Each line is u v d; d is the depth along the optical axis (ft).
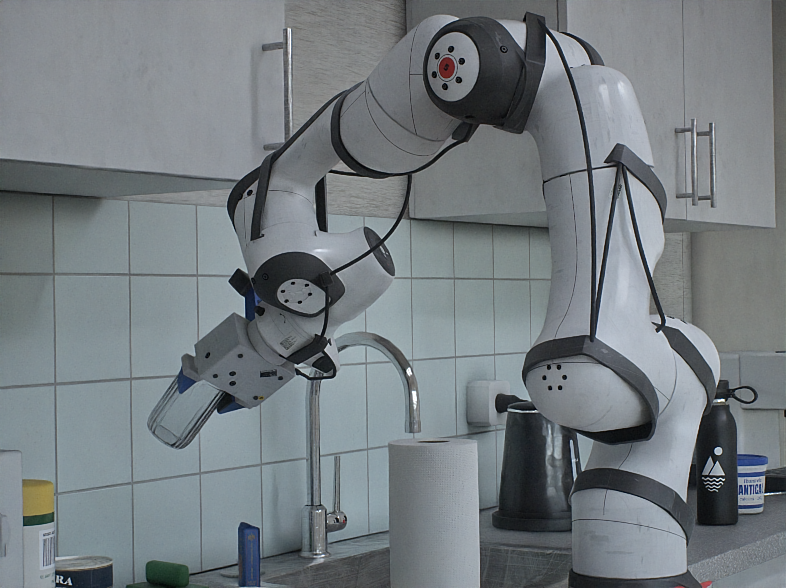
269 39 6.849
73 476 7.327
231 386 6.602
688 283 13.233
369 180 9.395
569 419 4.877
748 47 11.472
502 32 5.200
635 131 5.128
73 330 7.345
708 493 9.479
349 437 9.143
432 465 6.405
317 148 6.149
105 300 7.521
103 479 7.488
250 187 6.311
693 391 5.165
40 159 5.731
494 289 10.543
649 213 5.101
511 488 9.439
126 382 7.629
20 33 5.663
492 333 10.510
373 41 9.457
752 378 11.018
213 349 6.539
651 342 4.984
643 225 5.075
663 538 5.018
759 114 11.627
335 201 9.107
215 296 8.185
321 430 8.920
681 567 5.074
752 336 12.994
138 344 7.703
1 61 5.587
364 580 8.555
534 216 9.718
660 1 10.219
